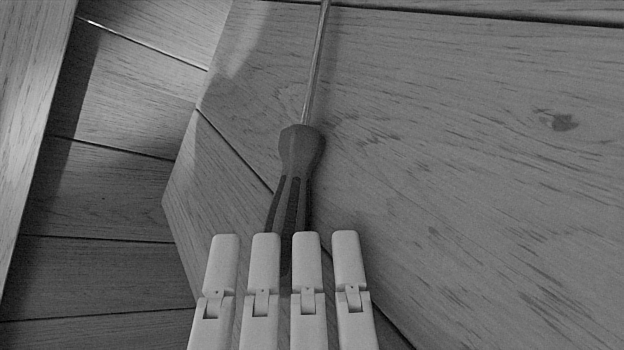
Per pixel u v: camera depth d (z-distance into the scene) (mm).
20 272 461
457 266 134
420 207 152
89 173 454
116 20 398
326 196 202
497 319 120
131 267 547
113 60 413
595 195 106
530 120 124
